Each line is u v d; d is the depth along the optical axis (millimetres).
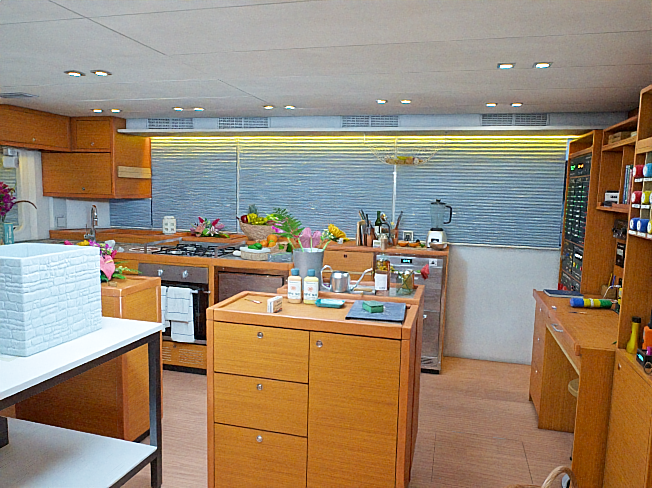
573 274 3606
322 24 1787
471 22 1728
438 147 3886
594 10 1587
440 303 3876
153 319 2796
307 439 2102
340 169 4416
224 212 4759
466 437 2929
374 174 4344
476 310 4266
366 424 2018
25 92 3297
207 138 4715
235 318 2118
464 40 1934
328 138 4411
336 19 1731
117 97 3418
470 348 4314
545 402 3034
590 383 2148
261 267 3538
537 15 1644
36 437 2364
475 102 3258
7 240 3773
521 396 3541
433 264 3809
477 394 3557
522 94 2957
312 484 2111
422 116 3831
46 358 1794
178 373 3814
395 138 4285
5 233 3758
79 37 2021
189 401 3324
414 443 2567
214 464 2228
